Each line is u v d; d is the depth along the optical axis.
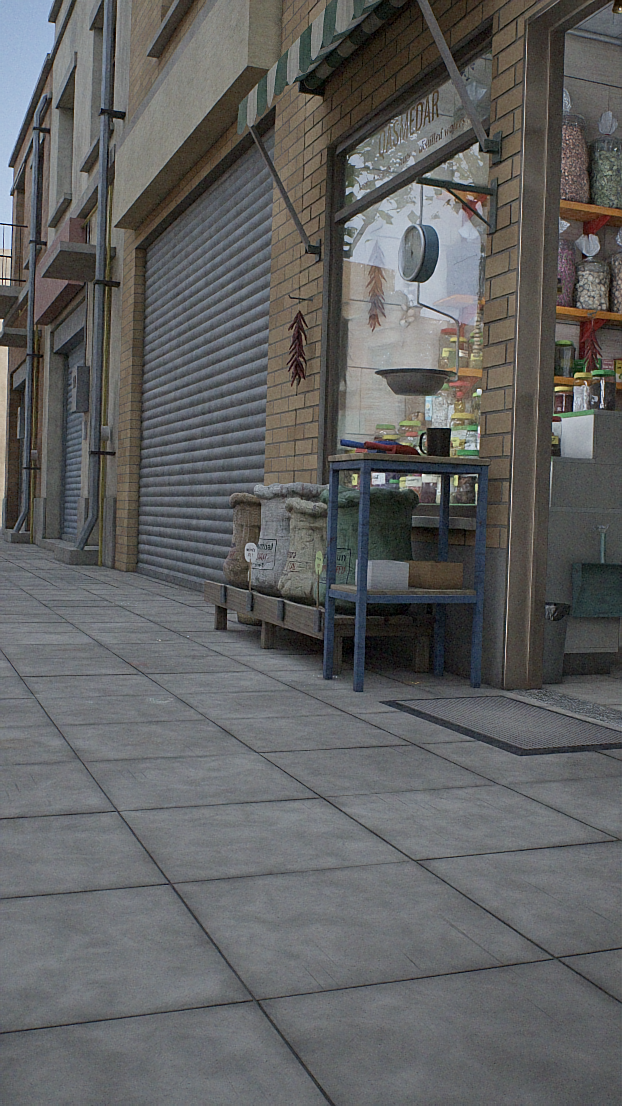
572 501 3.850
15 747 2.456
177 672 3.657
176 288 8.042
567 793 2.198
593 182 5.579
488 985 1.282
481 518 3.510
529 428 3.497
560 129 3.494
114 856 1.712
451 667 3.833
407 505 3.820
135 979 1.266
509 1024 1.183
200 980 1.270
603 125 5.674
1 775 2.196
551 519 3.822
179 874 1.639
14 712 2.869
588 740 2.704
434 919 1.489
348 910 1.513
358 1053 1.108
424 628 3.839
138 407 9.094
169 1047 1.107
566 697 3.391
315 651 4.326
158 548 8.436
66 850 1.734
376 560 3.619
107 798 2.065
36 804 1.993
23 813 1.931
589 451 3.888
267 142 6.127
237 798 2.086
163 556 8.260
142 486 9.016
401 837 1.864
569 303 5.490
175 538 7.946
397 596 3.416
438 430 3.613
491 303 3.620
